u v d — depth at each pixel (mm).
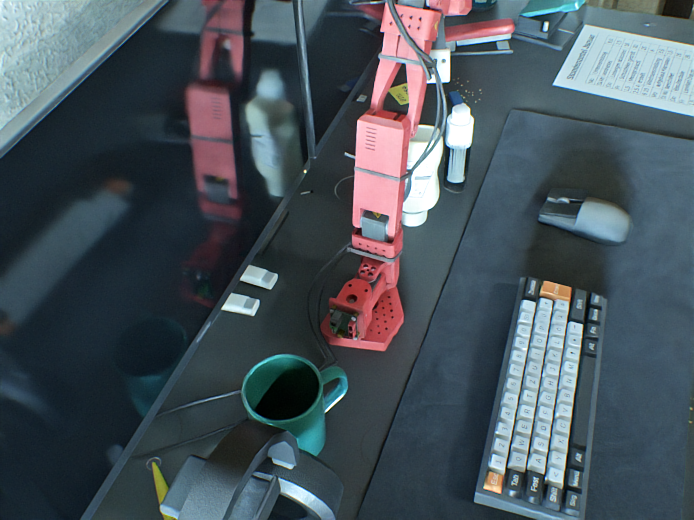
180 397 843
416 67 763
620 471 754
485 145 1130
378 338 869
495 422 773
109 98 492
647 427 787
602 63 1266
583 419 766
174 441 805
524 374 809
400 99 1220
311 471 603
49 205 460
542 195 1042
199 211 648
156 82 539
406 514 734
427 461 772
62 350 508
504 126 1156
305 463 605
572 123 1152
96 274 524
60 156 459
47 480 527
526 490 712
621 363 844
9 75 632
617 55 1281
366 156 788
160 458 792
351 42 921
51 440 520
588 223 965
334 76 891
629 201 1026
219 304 734
